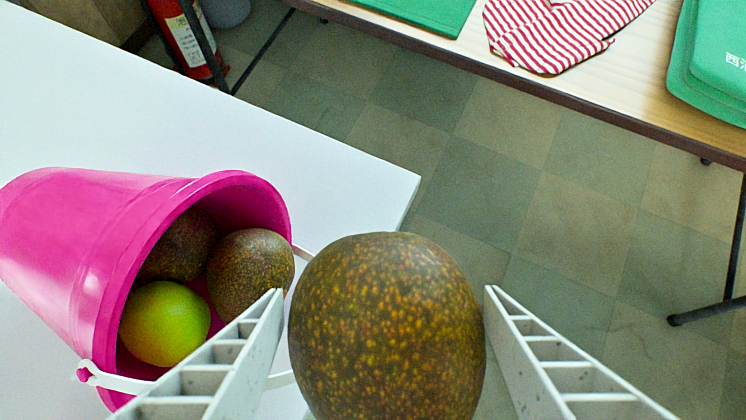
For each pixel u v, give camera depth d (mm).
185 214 377
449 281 151
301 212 479
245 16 1658
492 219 1362
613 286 1284
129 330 344
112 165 499
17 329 429
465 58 692
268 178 495
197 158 504
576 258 1316
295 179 494
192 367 114
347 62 1593
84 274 284
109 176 354
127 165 500
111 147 508
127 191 321
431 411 143
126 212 299
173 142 512
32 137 513
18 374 414
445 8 723
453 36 700
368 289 145
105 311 257
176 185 321
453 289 150
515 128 1490
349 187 491
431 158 1443
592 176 1422
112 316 257
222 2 1546
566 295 1273
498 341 144
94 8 1381
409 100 1531
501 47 688
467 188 1402
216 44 1621
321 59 1598
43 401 405
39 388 409
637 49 699
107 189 329
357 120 1498
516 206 1379
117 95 536
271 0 1707
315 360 145
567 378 111
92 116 525
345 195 487
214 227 394
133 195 314
